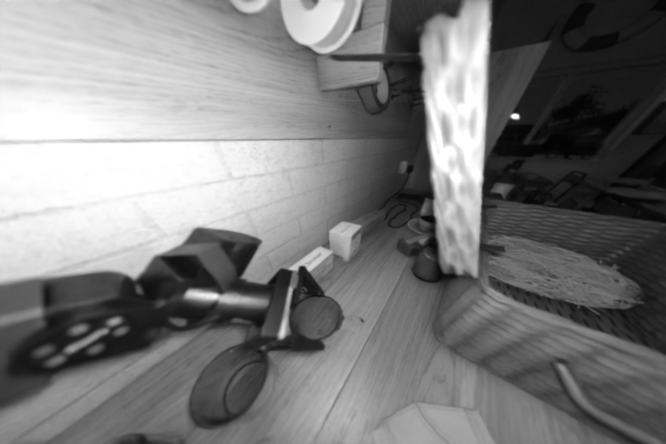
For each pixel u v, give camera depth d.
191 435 0.206
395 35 0.430
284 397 0.236
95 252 0.178
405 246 0.502
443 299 0.346
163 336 0.143
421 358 0.276
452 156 0.143
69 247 0.164
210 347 0.293
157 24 0.146
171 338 0.278
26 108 0.117
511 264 0.378
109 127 0.146
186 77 0.171
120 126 0.150
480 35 0.100
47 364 0.096
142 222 0.199
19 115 0.116
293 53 0.246
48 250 0.155
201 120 0.192
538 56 0.692
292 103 0.273
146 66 0.149
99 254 0.181
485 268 0.228
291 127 0.288
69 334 0.099
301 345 0.182
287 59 0.242
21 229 0.141
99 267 0.185
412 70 0.585
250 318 0.188
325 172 0.440
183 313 0.167
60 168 0.145
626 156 1.842
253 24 0.197
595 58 1.634
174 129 0.178
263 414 0.221
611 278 0.328
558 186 2.236
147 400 0.234
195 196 0.231
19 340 0.090
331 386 0.246
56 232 0.155
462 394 0.237
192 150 0.211
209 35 0.173
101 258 0.183
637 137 1.747
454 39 0.107
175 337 0.283
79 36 0.122
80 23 0.120
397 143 0.794
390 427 0.206
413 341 0.300
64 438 0.204
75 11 0.118
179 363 0.272
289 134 0.290
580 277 0.351
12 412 0.174
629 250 0.385
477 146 0.131
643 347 0.142
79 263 0.173
